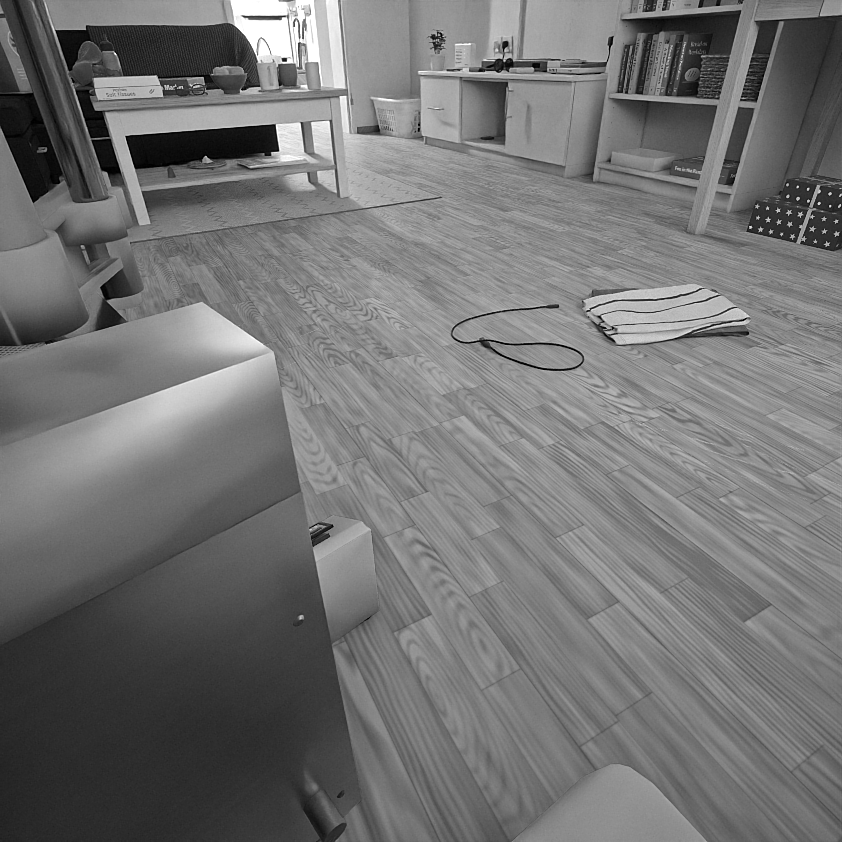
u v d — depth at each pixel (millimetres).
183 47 3597
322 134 4684
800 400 1061
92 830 288
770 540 766
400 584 718
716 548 756
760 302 1462
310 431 1013
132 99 2065
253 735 346
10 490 192
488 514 822
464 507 836
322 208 2439
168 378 220
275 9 5832
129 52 3483
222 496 253
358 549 593
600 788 322
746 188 2204
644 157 2549
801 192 1861
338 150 2490
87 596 229
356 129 4656
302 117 2361
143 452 218
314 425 1029
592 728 561
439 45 3673
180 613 265
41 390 215
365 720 573
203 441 234
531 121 2962
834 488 851
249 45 3742
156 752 295
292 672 346
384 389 1133
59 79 379
